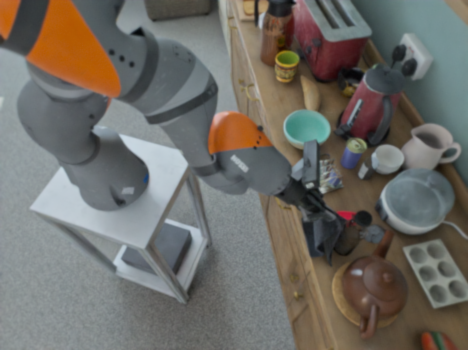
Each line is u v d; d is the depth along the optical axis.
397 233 0.933
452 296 0.810
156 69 0.464
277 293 1.726
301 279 1.124
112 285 1.771
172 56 0.482
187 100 0.509
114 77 0.441
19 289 1.773
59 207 1.053
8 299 1.746
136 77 0.455
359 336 0.795
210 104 0.535
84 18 0.390
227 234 1.911
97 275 1.802
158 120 0.524
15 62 2.814
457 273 0.840
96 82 0.441
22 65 2.790
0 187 2.129
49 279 1.797
